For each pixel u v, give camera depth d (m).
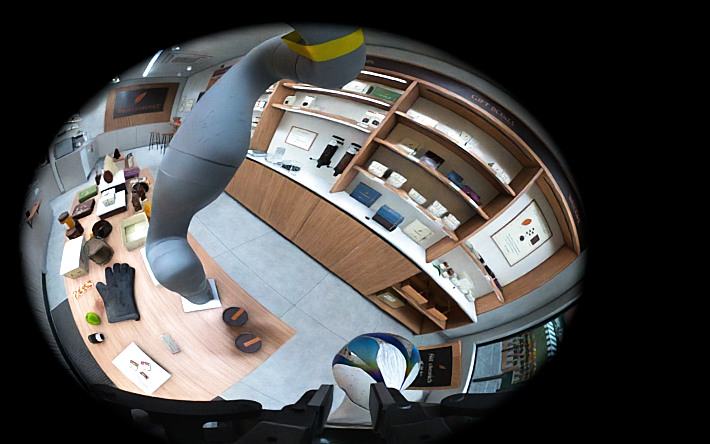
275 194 1.509
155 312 0.333
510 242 0.654
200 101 0.065
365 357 0.139
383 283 1.351
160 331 0.300
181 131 0.081
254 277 1.383
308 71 0.057
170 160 0.097
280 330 0.464
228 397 0.537
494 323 0.923
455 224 0.872
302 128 1.226
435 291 1.405
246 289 1.272
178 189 0.120
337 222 1.293
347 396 0.081
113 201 0.411
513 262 0.668
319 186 1.309
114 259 0.353
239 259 1.454
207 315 0.410
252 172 1.507
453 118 0.462
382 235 1.107
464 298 1.002
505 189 0.447
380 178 1.027
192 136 0.086
